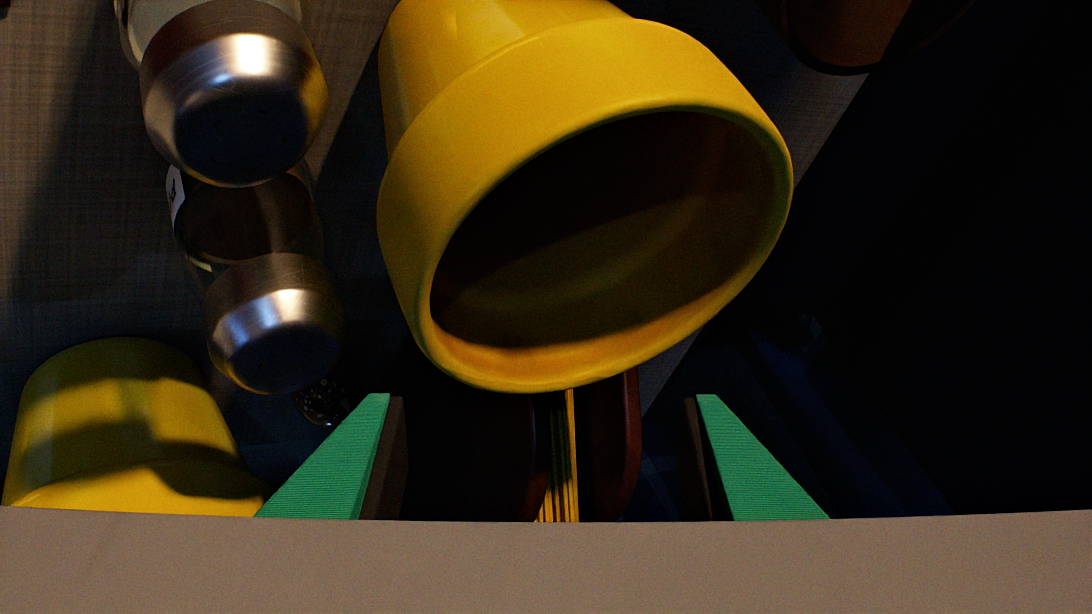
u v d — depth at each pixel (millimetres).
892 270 1275
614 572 72
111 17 240
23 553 72
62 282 299
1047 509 989
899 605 68
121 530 75
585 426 363
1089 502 946
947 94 945
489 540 76
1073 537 75
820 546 75
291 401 393
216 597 69
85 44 243
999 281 1019
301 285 230
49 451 284
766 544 75
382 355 393
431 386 380
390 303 370
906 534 76
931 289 1098
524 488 324
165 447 290
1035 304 985
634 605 69
